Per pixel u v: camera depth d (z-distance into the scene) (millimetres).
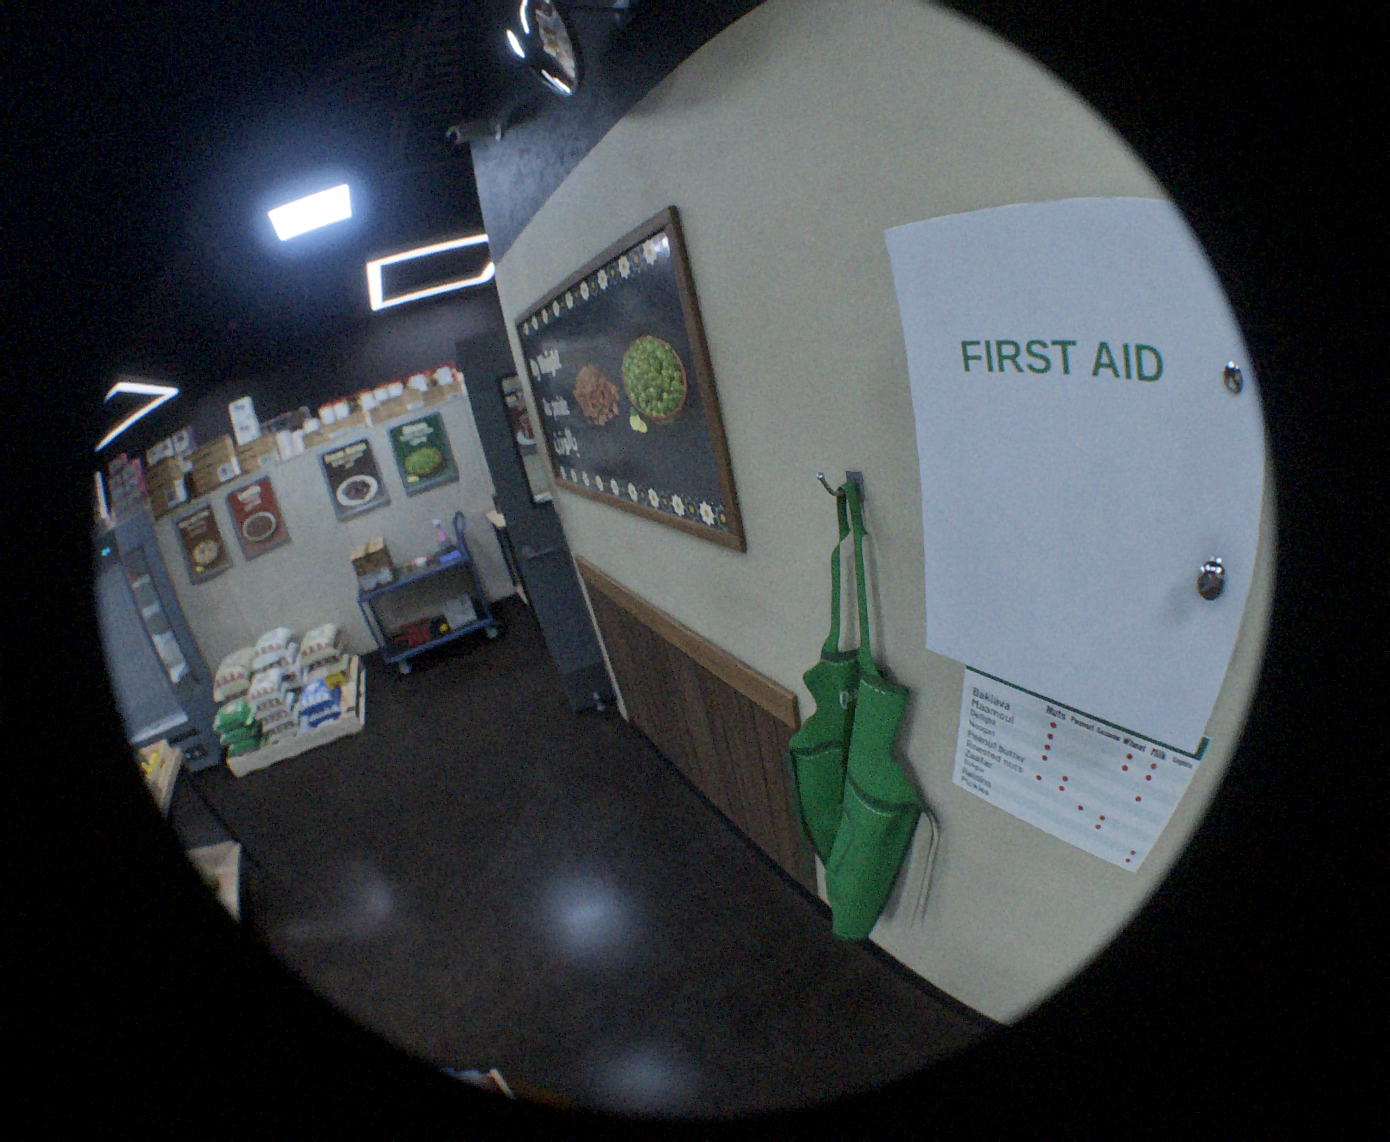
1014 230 316
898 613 803
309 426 3880
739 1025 1112
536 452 4395
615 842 1987
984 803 736
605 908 1664
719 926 1518
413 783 2493
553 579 2699
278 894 1605
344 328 5755
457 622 3874
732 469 1072
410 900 1714
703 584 1373
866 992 1123
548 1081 902
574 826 2105
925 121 438
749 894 1629
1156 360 256
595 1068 976
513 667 3551
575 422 1763
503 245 1846
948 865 857
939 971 968
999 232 328
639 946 1481
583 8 666
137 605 2171
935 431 469
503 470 2474
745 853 1818
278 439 3741
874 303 634
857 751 892
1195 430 243
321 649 3267
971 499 459
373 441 3680
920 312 430
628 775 2374
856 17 402
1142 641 328
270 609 3419
